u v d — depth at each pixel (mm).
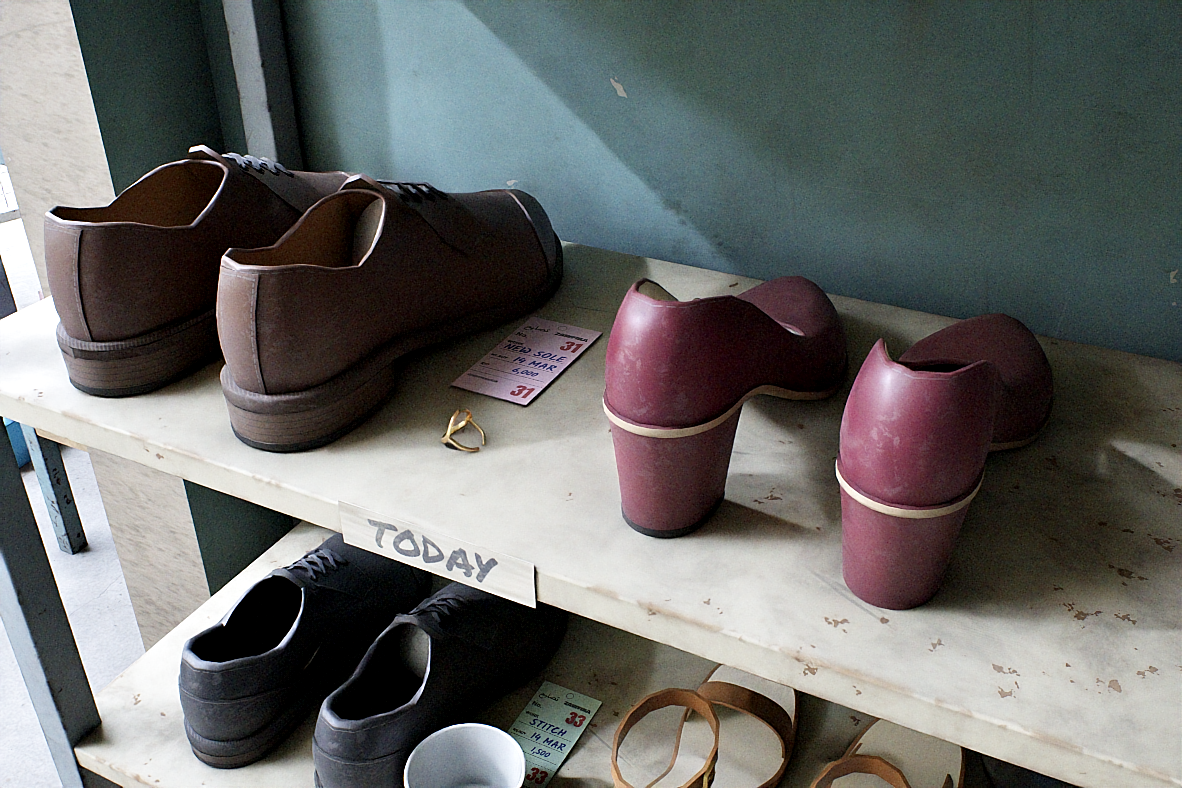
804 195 738
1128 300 674
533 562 516
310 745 836
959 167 683
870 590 484
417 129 857
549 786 802
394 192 644
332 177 788
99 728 852
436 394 645
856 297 754
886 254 731
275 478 575
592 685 885
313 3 847
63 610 799
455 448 597
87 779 857
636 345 476
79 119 847
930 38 657
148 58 867
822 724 848
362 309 598
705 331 477
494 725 851
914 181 700
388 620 916
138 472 1032
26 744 1433
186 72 904
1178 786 408
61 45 819
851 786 786
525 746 831
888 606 485
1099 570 507
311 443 595
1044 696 443
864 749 814
